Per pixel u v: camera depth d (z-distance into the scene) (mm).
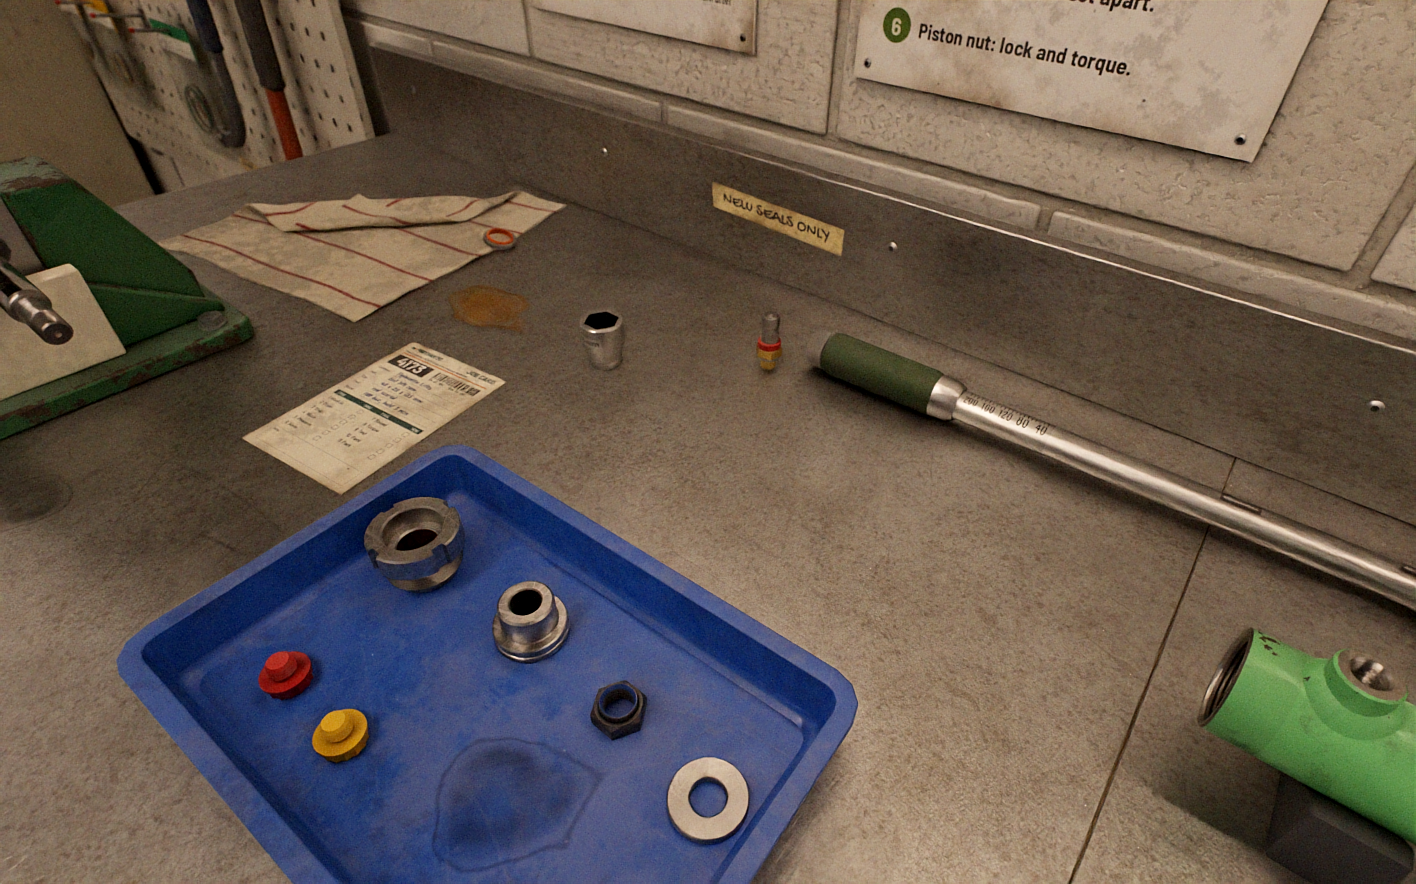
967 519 475
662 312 664
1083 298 540
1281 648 315
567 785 335
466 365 591
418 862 308
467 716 359
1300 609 426
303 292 671
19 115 1632
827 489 493
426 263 721
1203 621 418
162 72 1537
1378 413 462
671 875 307
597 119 756
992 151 577
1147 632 411
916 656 396
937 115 589
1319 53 434
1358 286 480
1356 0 414
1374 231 461
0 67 1580
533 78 856
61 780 334
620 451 517
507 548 441
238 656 381
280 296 668
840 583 432
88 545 440
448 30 908
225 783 301
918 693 379
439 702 364
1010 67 534
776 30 638
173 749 347
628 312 662
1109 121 512
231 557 436
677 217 755
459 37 902
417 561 388
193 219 786
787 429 541
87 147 1744
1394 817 287
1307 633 414
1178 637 409
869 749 355
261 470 493
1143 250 544
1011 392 583
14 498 468
